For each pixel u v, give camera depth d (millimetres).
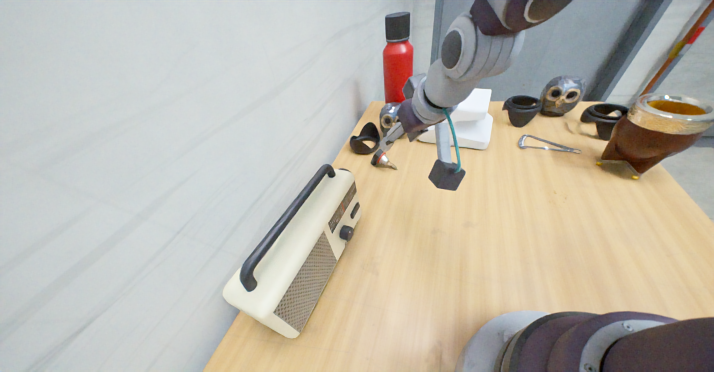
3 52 129
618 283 265
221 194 274
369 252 341
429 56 1428
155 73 196
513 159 440
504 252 311
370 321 274
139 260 204
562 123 500
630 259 282
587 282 270
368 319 276
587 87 1374
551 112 519
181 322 249
